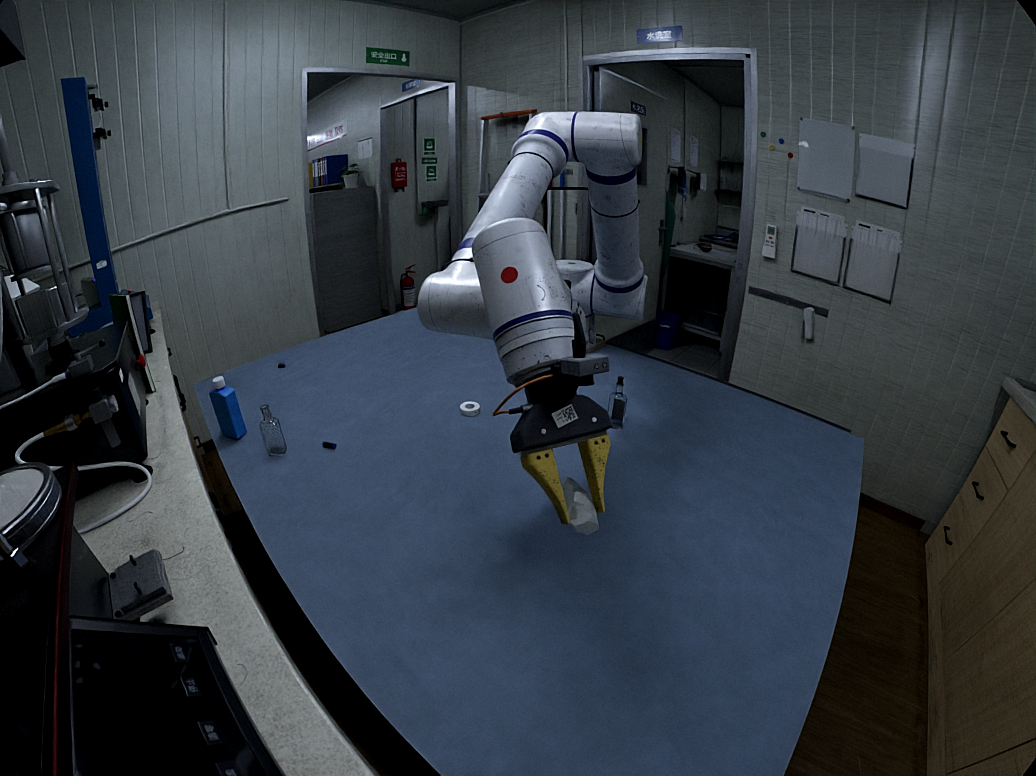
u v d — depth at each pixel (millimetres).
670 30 1462
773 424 1070
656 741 395
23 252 359
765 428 1053
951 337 1115
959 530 1023
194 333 1852
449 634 568
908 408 1348
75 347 557
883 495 1524
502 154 2507
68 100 737
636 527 767
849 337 1496
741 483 859
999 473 868
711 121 3497
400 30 1981
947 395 1184
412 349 1540
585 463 503
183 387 1879
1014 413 858
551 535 758
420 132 3717
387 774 598
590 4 1642
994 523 802
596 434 508
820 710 826
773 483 848
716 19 1290
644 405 1177
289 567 657
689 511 795
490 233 500
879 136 1064
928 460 1309
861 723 741
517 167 793
